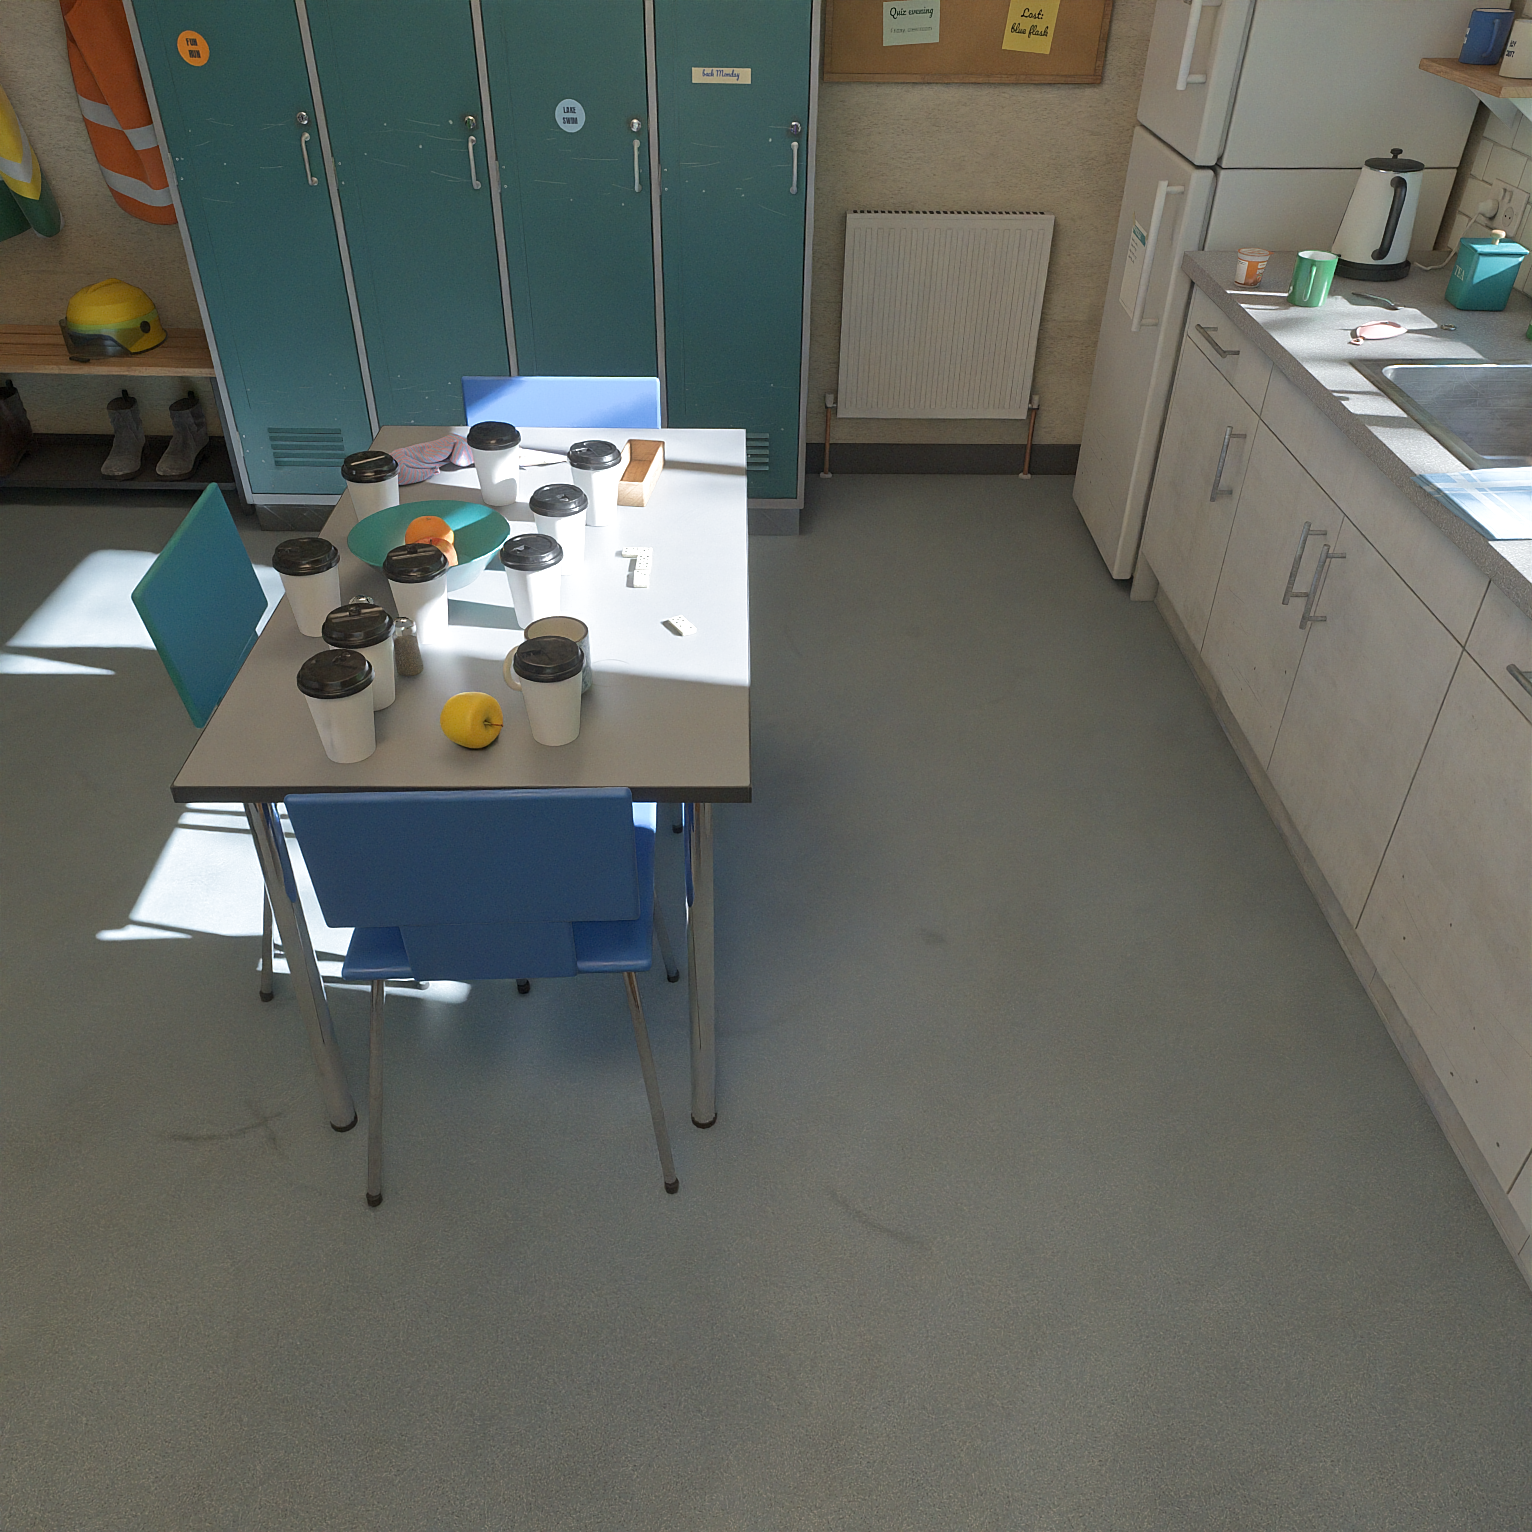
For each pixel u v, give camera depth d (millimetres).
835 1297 1876
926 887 2601
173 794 1632
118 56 3368
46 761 2898
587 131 3204
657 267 3393
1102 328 3703
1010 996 2362
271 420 3613
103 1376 1772
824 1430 1723
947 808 2812
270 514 3809
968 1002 2348
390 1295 1870
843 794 2846
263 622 3410
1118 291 3552
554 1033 2273
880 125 3665
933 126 3670
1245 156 2969
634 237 3349
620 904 1662
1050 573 3708
